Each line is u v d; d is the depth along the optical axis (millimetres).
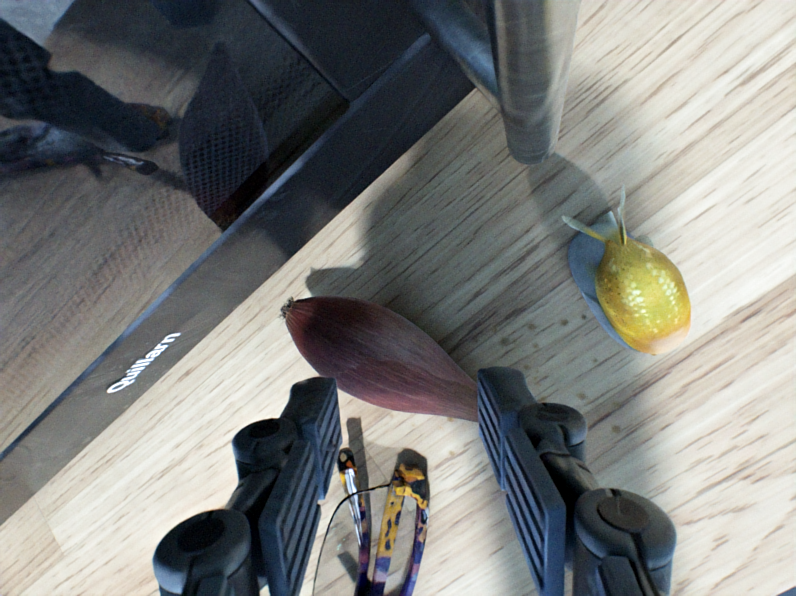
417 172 178
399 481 167
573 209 161
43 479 207
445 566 176
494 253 170
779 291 144
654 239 154
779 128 144
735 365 147
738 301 147
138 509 220
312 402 118
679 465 152
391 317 156
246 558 73
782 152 143
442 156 175
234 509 82
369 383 149
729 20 147
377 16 97
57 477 236
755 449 146
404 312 180
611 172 158
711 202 149
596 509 74
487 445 125
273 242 155
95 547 228
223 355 205
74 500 232
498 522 170
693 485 151
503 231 169
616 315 128
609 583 63
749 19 146
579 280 158
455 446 174
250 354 201
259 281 175
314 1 83
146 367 175
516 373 127
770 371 144
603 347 159
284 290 196
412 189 179
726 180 148
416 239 178
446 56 127
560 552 78
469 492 173
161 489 216
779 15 143
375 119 131
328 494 190
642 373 155
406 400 151
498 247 169
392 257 181
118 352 150
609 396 158
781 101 143
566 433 97
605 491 78
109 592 225
